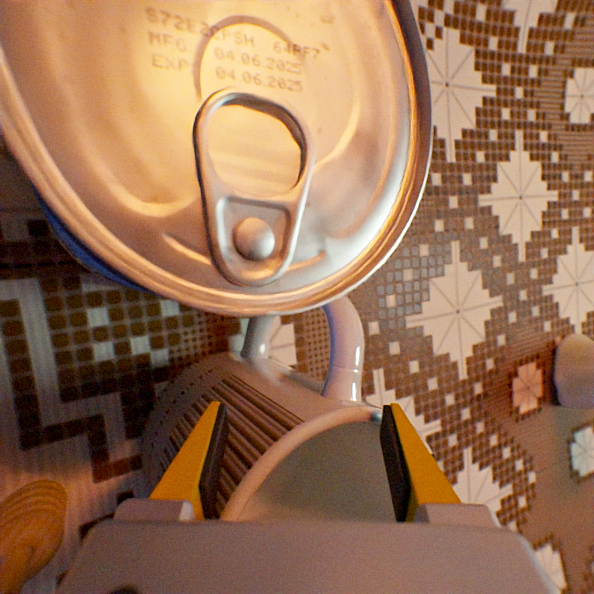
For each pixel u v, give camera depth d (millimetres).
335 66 88
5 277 152
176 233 73
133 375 176
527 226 304
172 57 72
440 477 91
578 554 351
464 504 83
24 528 137
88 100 66
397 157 97
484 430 292
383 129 95
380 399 243
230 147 78
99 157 67
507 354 301
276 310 82
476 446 290
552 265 322
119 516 81
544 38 298
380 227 95
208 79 75
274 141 82
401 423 107
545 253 317
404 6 93
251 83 79
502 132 285
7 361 153
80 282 164
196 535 57
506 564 54
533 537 324
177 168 73
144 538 57
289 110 81
